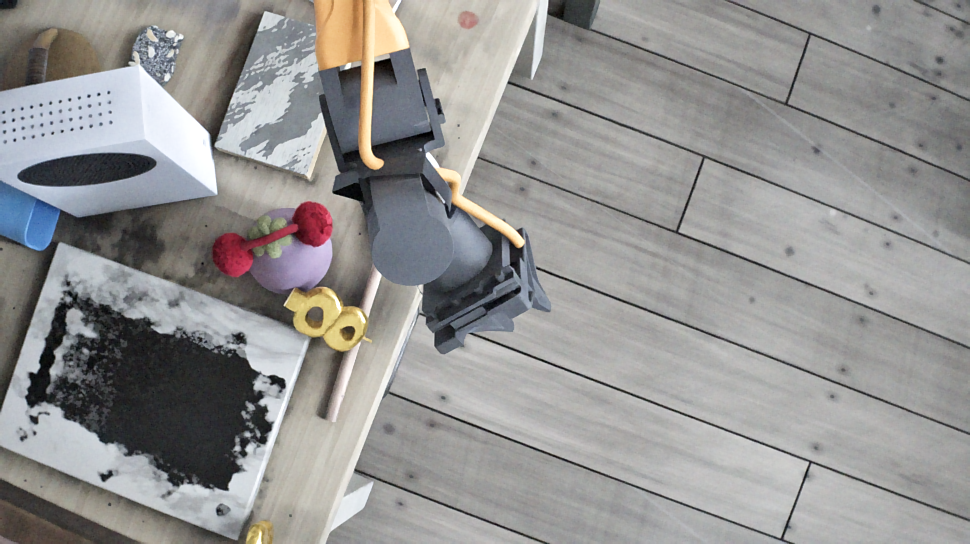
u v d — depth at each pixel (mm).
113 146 1010
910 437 2101
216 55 1294
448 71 1291
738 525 2087
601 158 2155
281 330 1243
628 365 2116
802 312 2125
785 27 2179
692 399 2110
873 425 2104
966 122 2160
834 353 2117
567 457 2101
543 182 2154
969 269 2132
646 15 2181
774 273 2132
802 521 2087
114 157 1049
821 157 2153
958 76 2170
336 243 1272
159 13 1299
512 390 2113
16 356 1261
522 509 2091
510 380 2115
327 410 1244
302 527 1242
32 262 1271
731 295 2129
